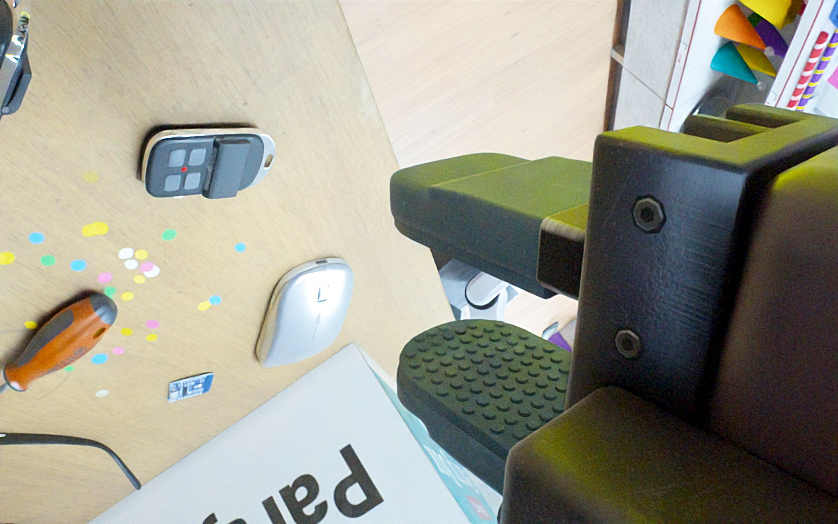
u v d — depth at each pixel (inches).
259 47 9.73
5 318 10.75
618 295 2.90
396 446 18.54
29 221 9.54
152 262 12.12
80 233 10.42
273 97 10.74
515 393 5.08
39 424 13.86
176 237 12.00
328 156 12.80
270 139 10.92
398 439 18.62
